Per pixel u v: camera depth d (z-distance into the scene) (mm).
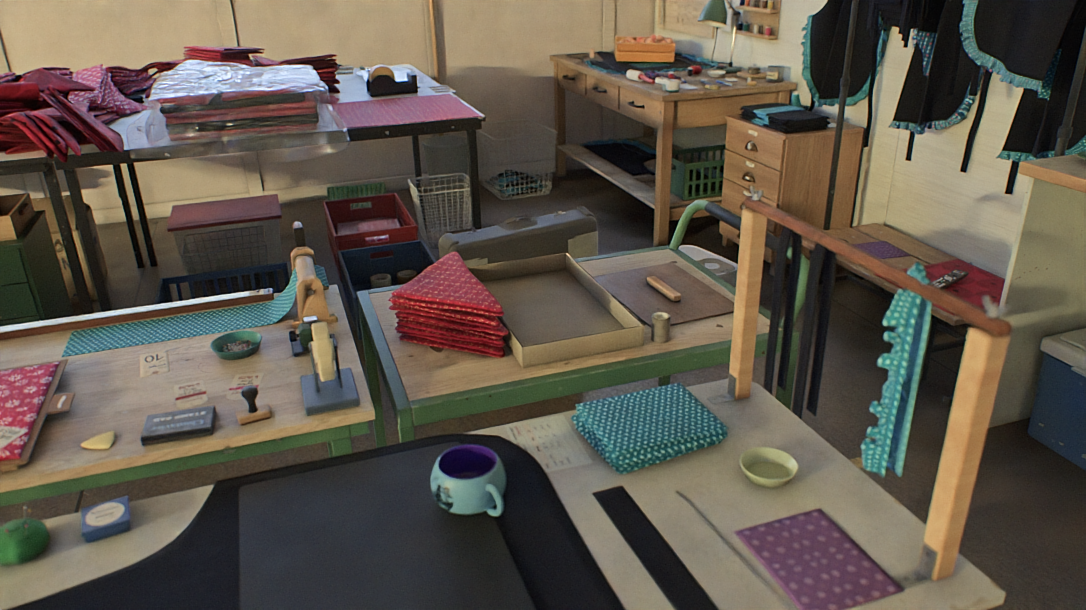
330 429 1359
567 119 5591
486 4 5119
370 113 3155
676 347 1583
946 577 1034
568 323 1682
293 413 1355
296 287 1677
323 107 3297
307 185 5188
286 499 1203
